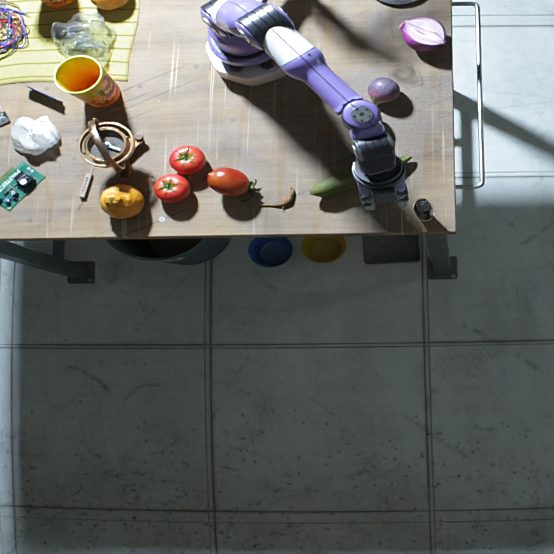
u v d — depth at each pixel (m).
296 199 1.712
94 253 2.509
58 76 1.620
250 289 2.510
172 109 1.734
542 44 2.676
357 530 2.401
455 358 2.498
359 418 2.458
